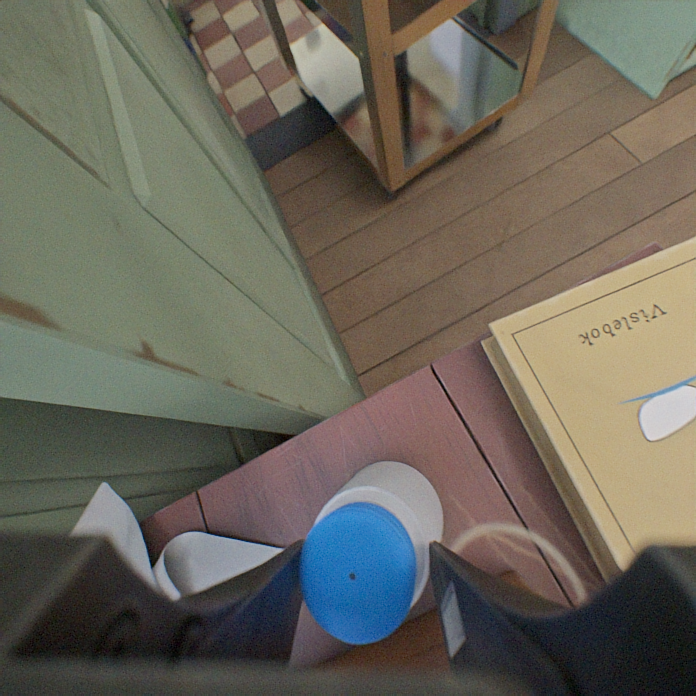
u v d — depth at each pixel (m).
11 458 0.356
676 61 0.963
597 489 0.165
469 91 1.004
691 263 0.183
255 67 1.502
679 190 0.980
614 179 1.029
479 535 0.200
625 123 1.074
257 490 0.234
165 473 0.557
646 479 0.162
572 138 1.093
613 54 1.106
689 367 0.170
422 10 0.658
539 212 1.049
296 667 0.201
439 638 0.159
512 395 0.214
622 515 0.160
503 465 0.207
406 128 1.016
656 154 1.022
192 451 0.632
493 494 0.204
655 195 0.990
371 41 0.644
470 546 0.199
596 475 0.166
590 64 1.153
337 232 1.183
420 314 1.041
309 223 1.218
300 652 0.203
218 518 0.234
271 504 0.229
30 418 0.394
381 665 0.162
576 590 0.184
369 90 0.746
